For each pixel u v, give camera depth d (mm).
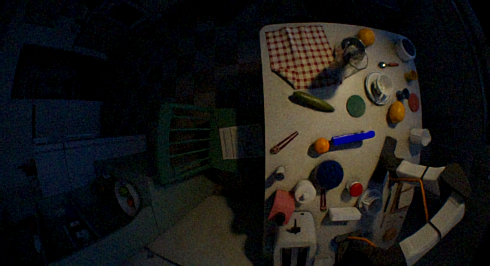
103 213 836
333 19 1039
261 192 1398
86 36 1345
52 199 524
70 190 768
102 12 1039
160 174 639
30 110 793
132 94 1903
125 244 518
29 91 1153
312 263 386
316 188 553
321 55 508
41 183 485
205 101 1516
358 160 490
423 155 526
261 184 1393
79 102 1744
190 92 1566
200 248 720
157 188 817
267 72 585
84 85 2625
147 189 750
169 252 652
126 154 1481
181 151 1653
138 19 1476
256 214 1103
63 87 2207
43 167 532
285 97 572
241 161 958
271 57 574
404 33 592
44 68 1467
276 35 557
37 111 933
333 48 488
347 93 490
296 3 1134
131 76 1906
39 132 991
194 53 1526
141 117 1849
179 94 1614
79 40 1335
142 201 783
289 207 470
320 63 514
